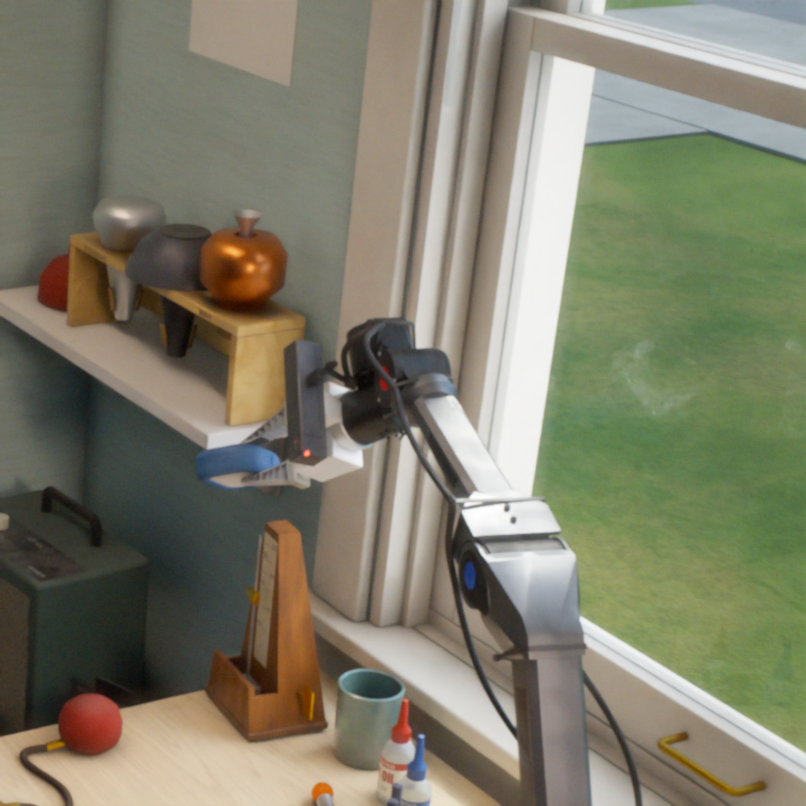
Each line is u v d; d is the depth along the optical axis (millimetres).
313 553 2375
